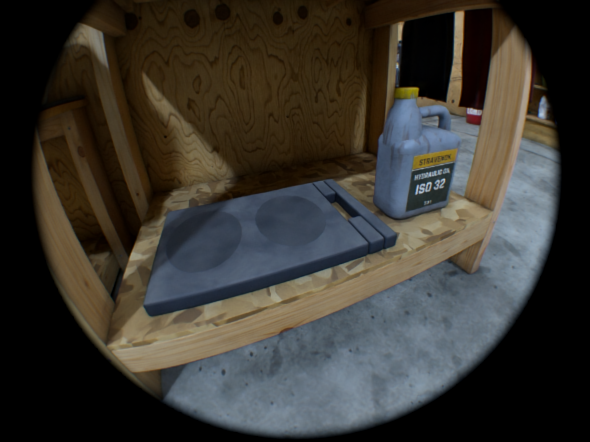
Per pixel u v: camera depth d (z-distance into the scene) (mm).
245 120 751
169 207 630
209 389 392
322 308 393
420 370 400
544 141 1610
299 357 453
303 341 486
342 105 858
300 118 817
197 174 756
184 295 326
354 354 450
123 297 352
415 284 602
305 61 752
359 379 402
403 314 525
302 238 434
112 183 666
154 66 604
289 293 361
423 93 786
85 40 510
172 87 641
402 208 505
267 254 400
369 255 426
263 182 746
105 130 611
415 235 467
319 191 611
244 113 742
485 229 534
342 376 411
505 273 585
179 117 676
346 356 448
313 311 387
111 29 454
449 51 642
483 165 527
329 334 497
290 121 808
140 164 640
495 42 432
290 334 503
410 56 752
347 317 533
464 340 438
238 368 434
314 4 695
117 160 651
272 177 779
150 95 626
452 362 399
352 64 814
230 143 760
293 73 752
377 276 418
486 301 517
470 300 530
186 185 756
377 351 451
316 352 461
